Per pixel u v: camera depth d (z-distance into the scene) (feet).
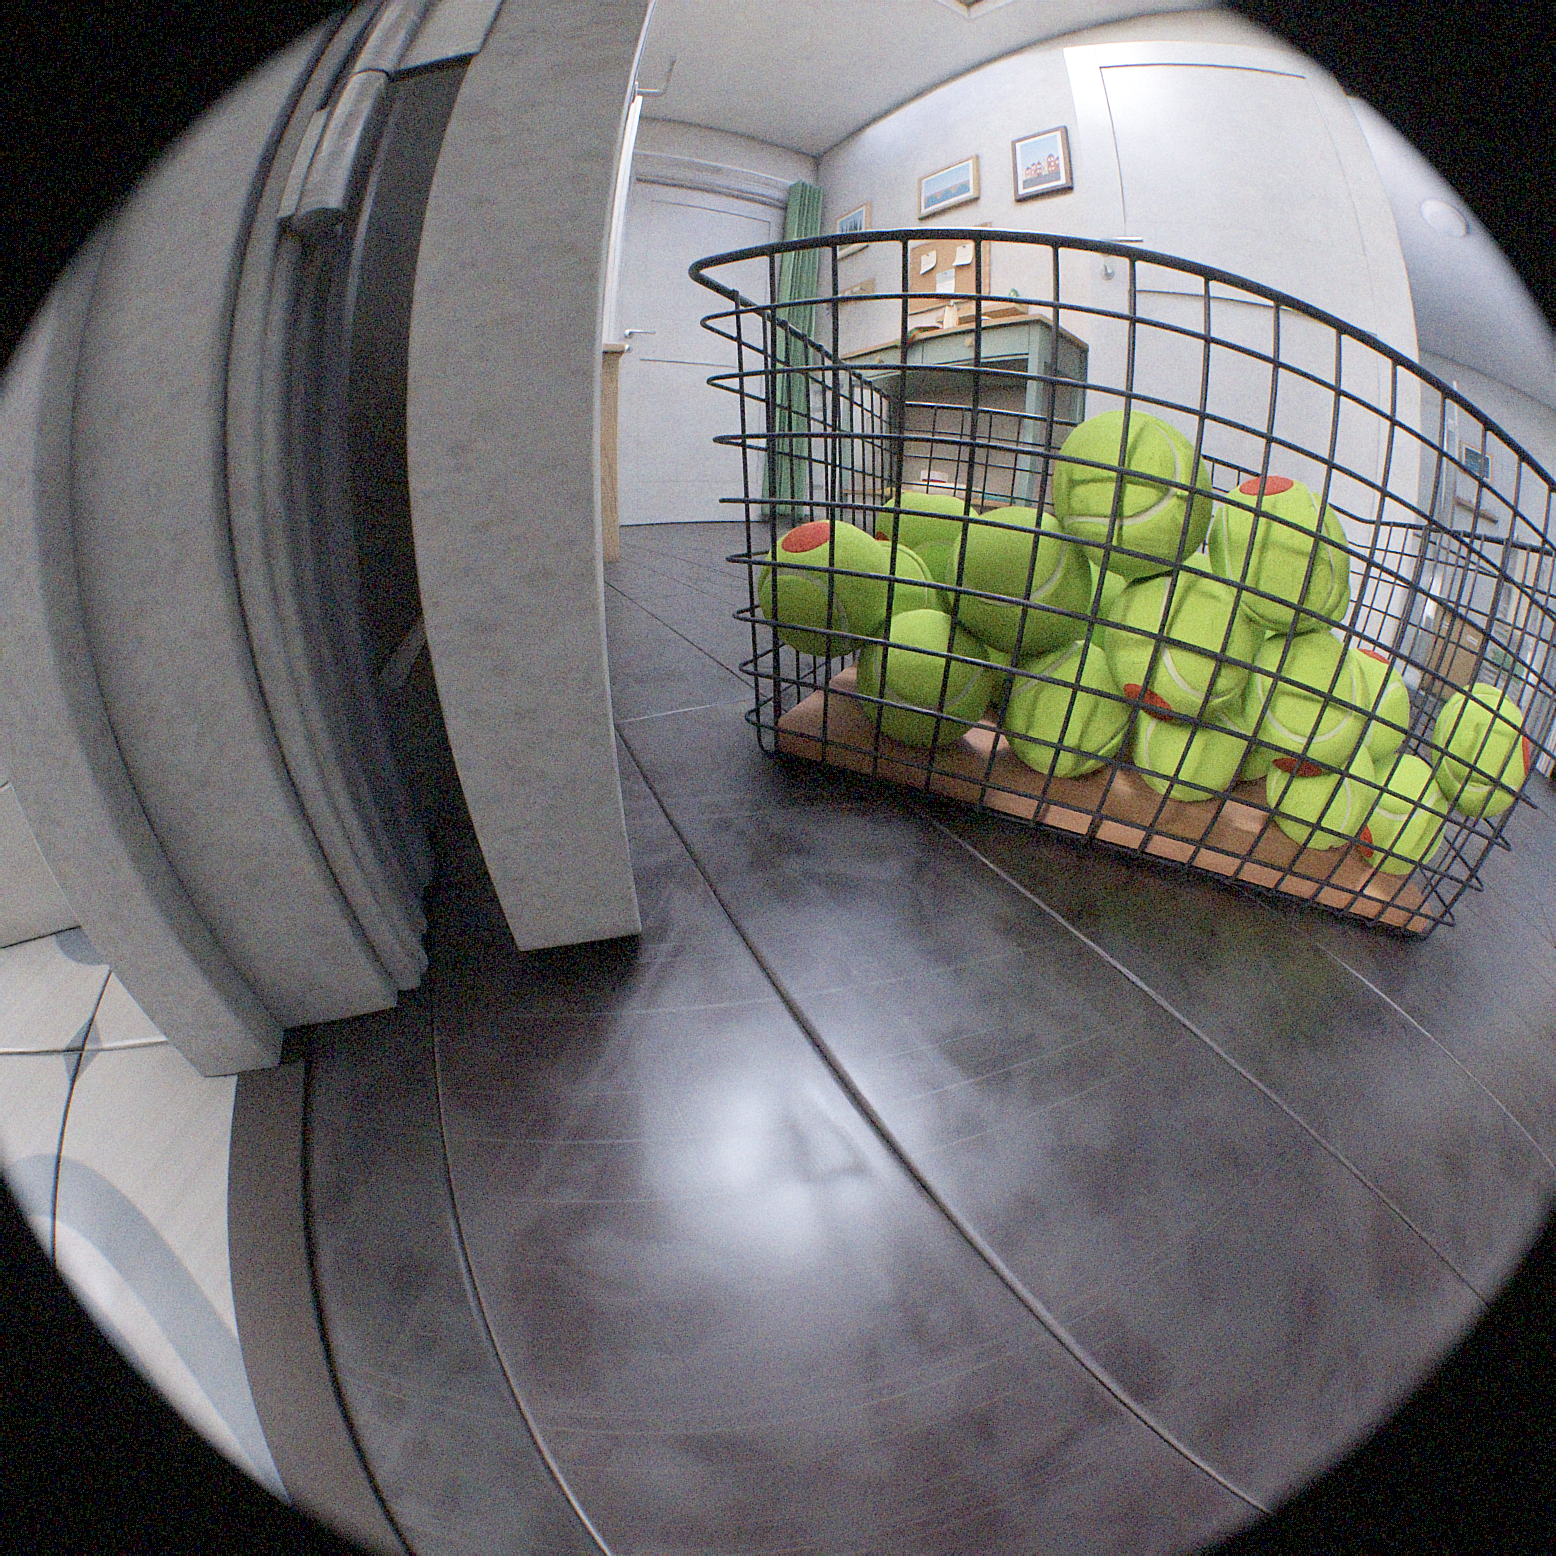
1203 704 0.501
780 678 0.769
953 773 0.718
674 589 2.332
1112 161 1.795
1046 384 4.306
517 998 0.440
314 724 0.295
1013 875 0.644
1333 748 0.433
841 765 0.839
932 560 1.026
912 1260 0.257
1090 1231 0.255
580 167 0.167
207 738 0.219
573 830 0.417
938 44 1.799
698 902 0.584
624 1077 0.385
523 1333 0.180
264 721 0.255
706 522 8.790
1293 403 2.016
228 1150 0.195
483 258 0.186
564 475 0.288
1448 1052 0.236
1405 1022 0.314
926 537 1.002
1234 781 0.518
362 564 0.513
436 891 0.552
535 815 0.398
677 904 0.579
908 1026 0.447
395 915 0.397
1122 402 3.155
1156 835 0.642
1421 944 0.418
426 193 0.420
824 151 5.058
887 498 6.900
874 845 0.695
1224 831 0.641
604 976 0.479
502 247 0.186
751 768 0.864
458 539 0.281
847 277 6.130
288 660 0.261
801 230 5.914
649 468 7.705
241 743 0.239
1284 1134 0.272
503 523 0.288
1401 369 1.046
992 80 2.168
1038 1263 0.241
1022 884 0.628
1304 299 1.420
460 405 0.237
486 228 0.173
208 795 0.231
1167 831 0.640
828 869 0.648
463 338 0.213
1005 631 0.646
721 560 3.391
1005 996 0.475
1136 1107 0.346
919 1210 0.293
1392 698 0.469
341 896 0.346
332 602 0.356
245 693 0.230
